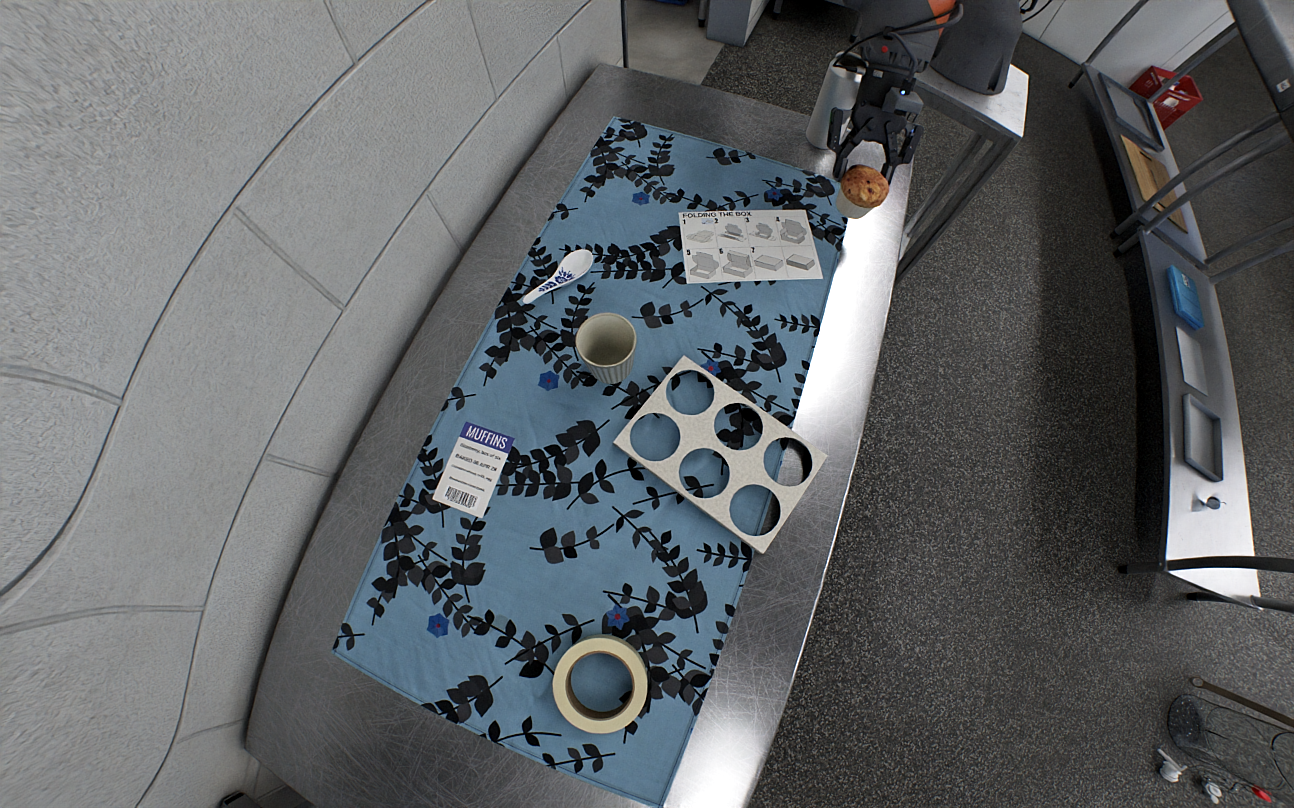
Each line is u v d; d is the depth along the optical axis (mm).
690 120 780
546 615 530
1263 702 1192
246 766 472
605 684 508
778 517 571
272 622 524
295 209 389
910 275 1732
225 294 346
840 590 1374
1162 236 1637
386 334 602
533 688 504
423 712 491
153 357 285
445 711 492
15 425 194
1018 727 1224
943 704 1262
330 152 400
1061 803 1112
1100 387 1606
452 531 558
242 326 378
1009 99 863
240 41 236
